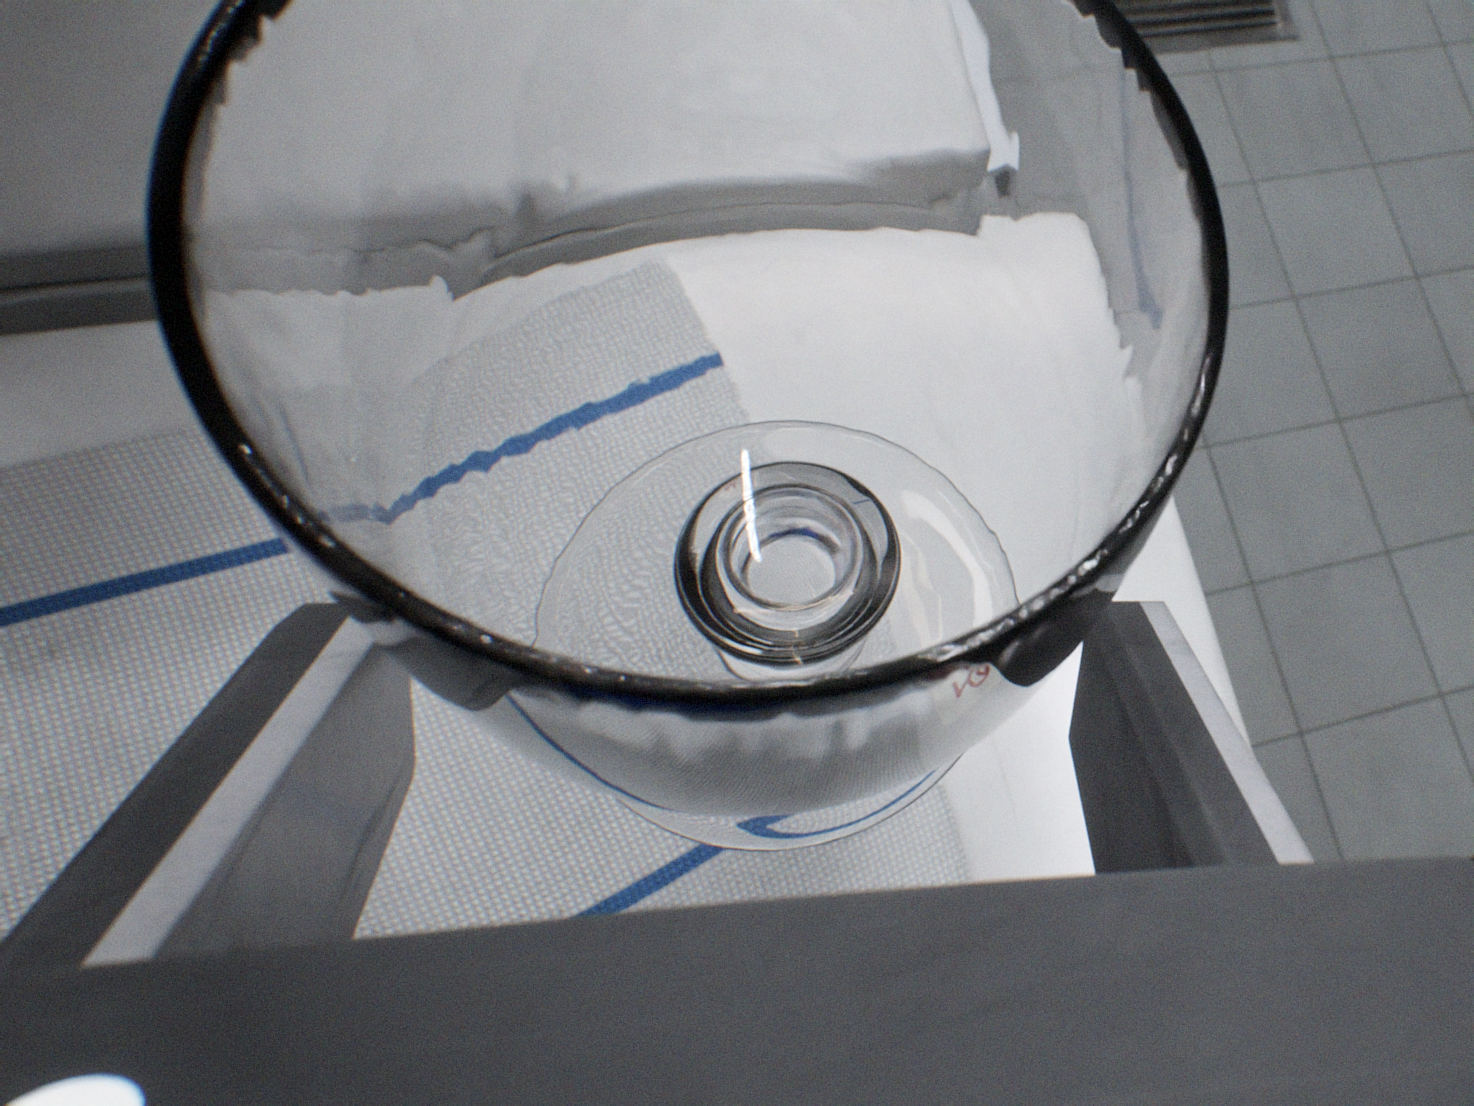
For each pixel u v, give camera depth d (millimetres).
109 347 301
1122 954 77
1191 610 331
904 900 78
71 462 289
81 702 274
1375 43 1565
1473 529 1339
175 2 335
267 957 69
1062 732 312
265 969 68
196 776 98
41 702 273
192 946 87
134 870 89
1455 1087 73
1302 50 1536
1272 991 76
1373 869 87
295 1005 67
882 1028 70
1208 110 1473
